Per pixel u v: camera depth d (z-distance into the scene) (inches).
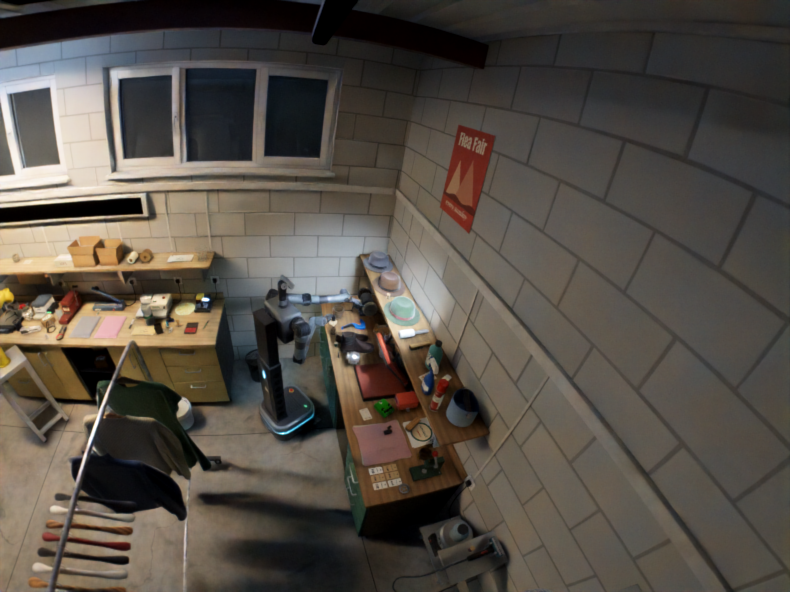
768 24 13.20
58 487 61.15
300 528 80.18
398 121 100.24
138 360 88.39
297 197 104.34
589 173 39.17
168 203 89.92
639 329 32.73
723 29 17.46
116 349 83.33
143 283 100.54
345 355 102.88
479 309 67.27
